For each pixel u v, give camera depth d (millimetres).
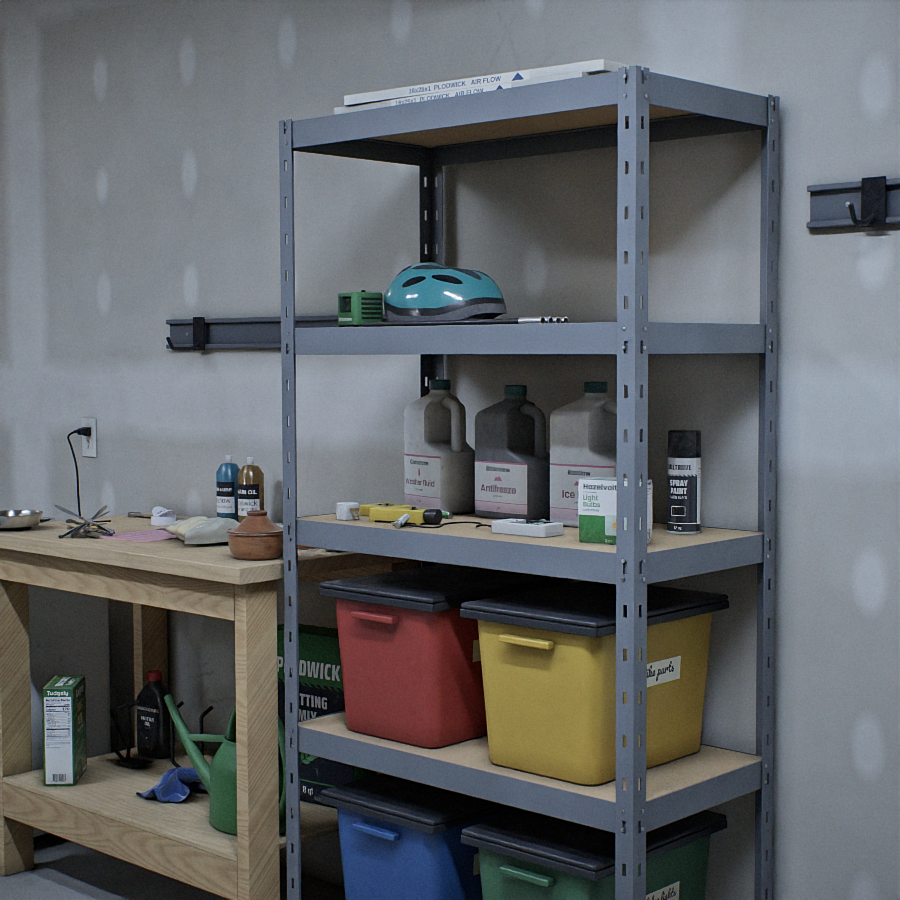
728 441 3123
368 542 3145
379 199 3759
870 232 2891
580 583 3236
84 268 4608
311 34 3893
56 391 4740
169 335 4346
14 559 3943
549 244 3409
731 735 3153
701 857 3084
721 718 3167
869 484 2918
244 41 4067
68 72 4613
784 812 3078
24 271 4826
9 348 4906
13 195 4847
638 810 2732
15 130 4821
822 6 2935
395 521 3209
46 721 3935
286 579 3316
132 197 4430
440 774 3040
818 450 2987
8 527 3949
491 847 2973
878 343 2891
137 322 4444
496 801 2943
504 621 2922
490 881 3004
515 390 3277
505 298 3503
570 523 3126
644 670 2728
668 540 2909
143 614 4337
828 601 2988
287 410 3287
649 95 2676
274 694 3400
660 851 2949
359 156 3424
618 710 2732
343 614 3247
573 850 2892
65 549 3713
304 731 3306
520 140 3403
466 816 3147
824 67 2939
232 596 3359
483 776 2963
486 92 2873
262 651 3370
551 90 2769
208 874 3464
